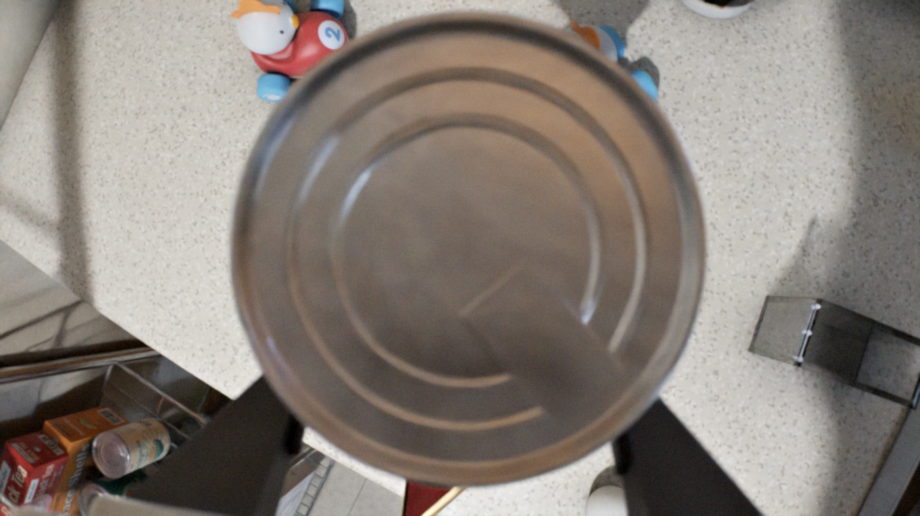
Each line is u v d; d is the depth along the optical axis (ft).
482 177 0.285
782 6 1.400
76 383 2.813
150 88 1.658
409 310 0.292
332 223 0.289
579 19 1.480
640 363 0.290
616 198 0.283
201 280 1.606
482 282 0.290
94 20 1.708
